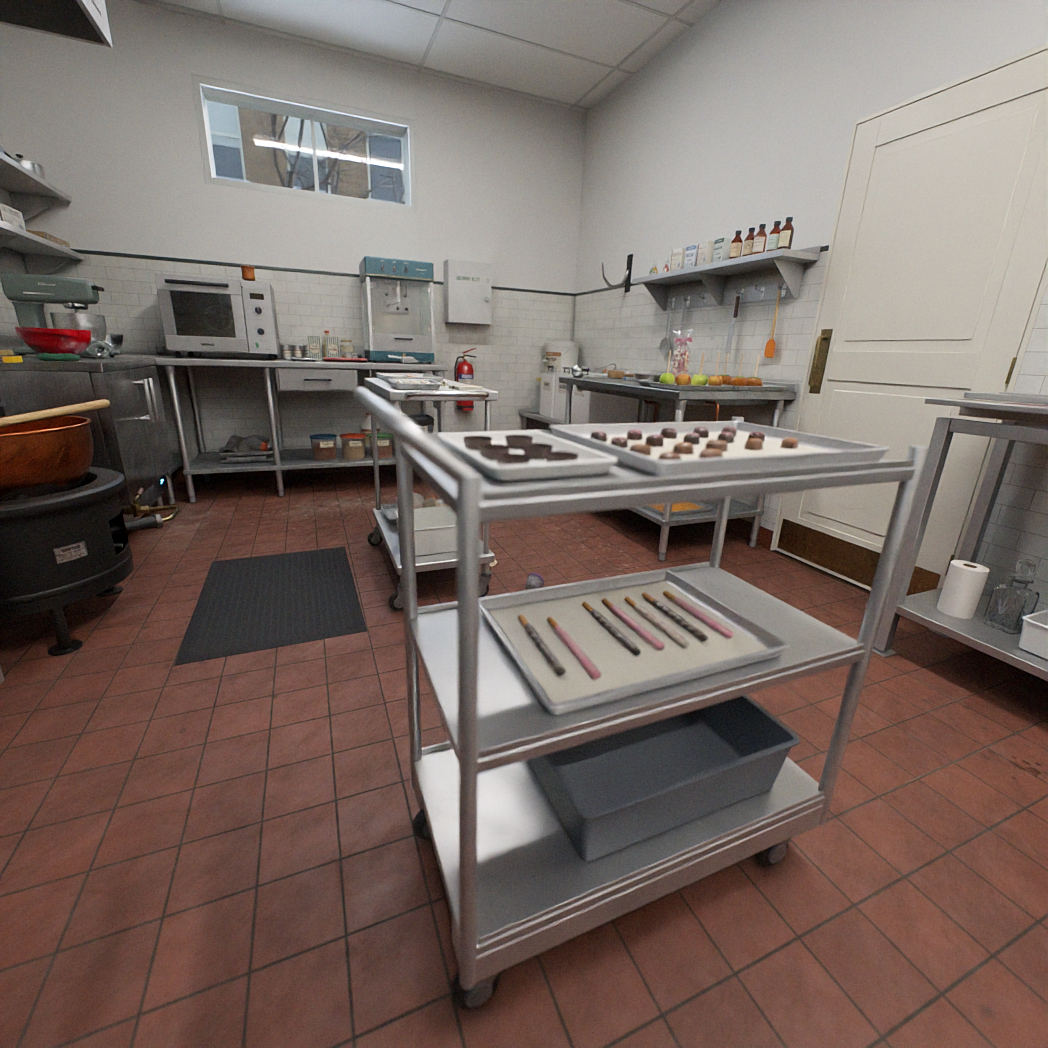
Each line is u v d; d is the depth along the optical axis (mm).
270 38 3245
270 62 3279
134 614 1915
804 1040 778
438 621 930
